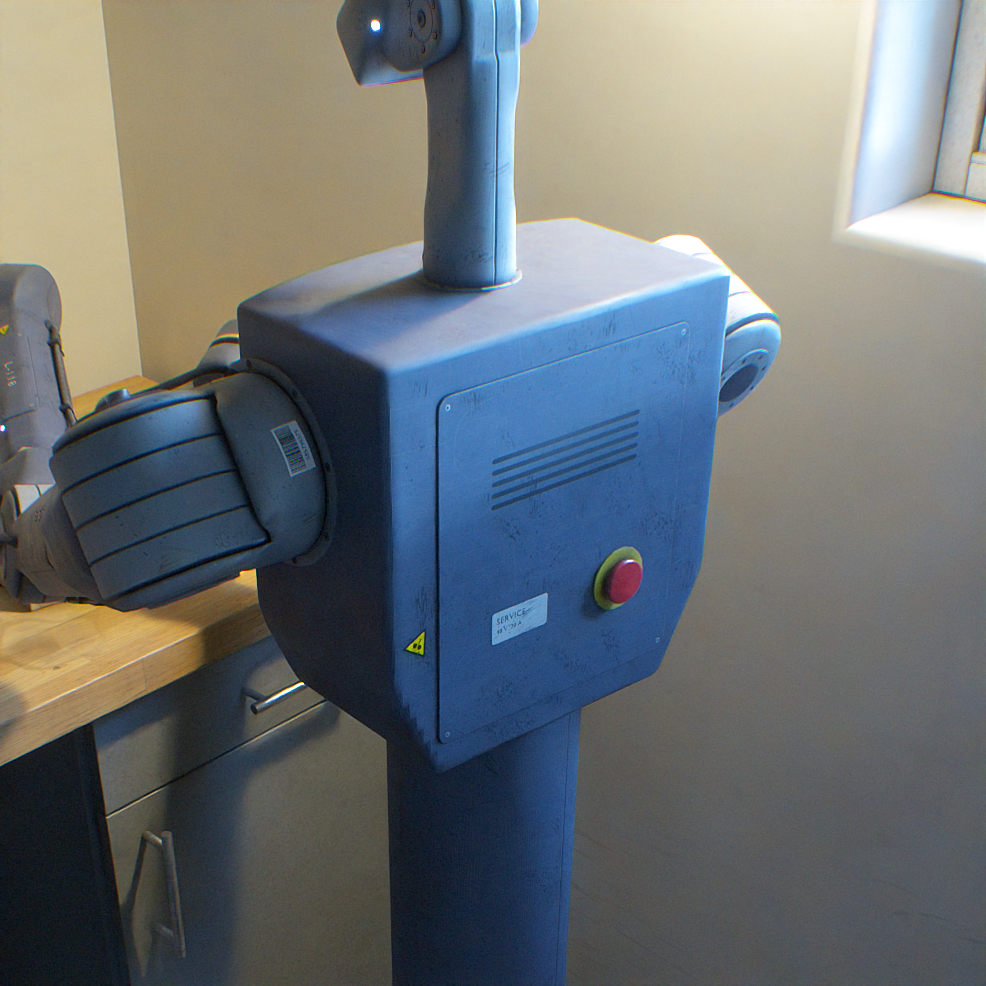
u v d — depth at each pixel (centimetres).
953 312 139.5
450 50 99.1
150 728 170.8
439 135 103.9
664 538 119.2
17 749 155.7
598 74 154.1
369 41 103.0
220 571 101.7
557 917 134.3
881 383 147.3
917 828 166.2
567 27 154.2
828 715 168.0
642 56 149.9
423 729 112.5
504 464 105.5
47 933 192.7
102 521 100.4
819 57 138.0
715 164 149.5
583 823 202.2
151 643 164.6
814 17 136.7
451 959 133.4
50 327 161.5
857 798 170.0
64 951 191.4
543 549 111.5
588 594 116.7
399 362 97.1
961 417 143.2
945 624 153.5
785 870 181.6
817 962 184.3
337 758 195.2
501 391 102.4
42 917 191.7
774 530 162.7
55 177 204.4
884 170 142.8
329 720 191.2
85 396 217.6
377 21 101.9
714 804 185.0
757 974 192.0
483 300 105.6
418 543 104.1
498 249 106.2
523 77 160.2
